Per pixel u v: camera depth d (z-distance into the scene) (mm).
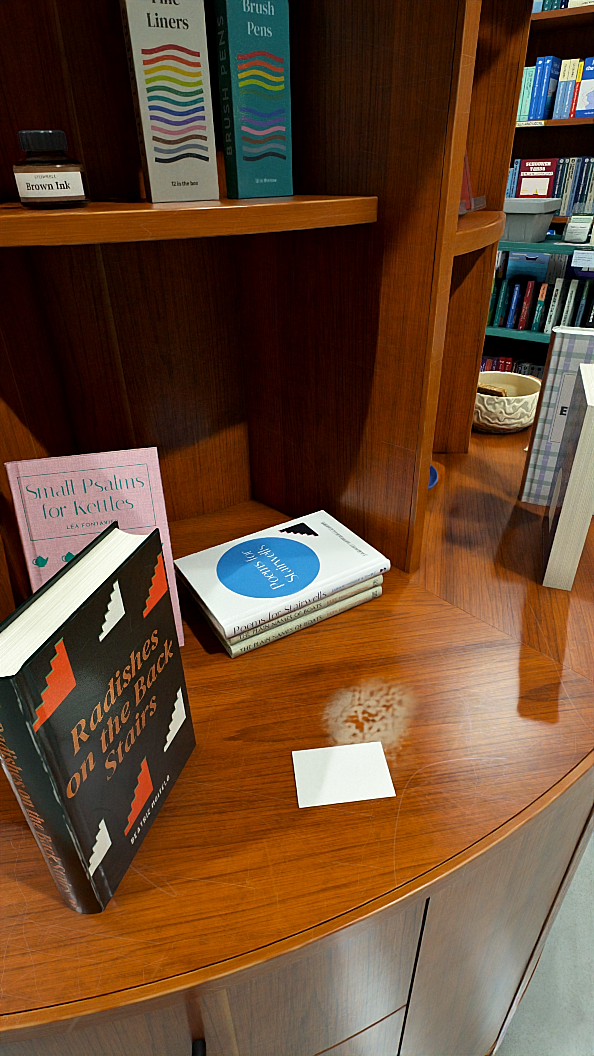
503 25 683
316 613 611
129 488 532
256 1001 390
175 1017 370
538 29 2666
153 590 383
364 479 679
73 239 428
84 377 678
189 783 461
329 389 663
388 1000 479
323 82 521
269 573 621
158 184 501
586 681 542
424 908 417
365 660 571
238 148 517
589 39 2633
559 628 604
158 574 386
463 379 905
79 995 344
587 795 524
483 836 420
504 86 712
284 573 620
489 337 3187
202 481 791
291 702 529
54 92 541
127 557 352
